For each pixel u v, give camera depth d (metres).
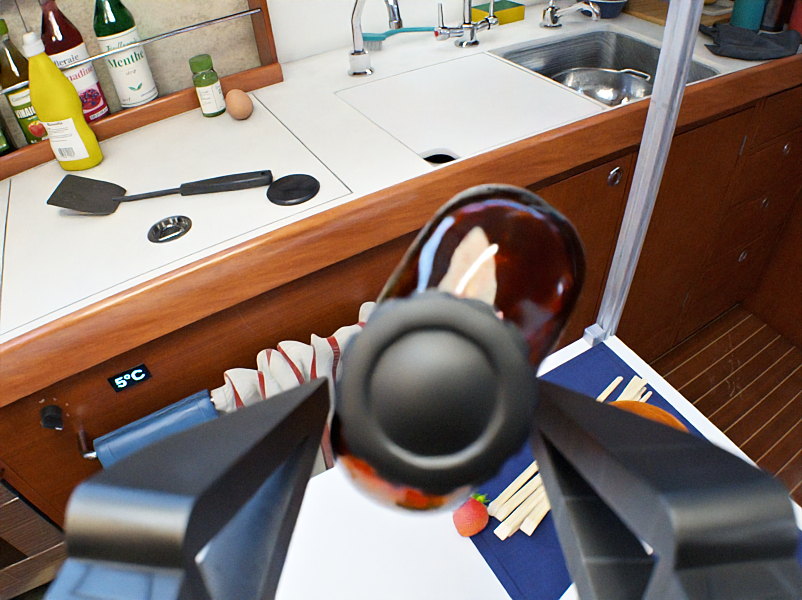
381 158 0.736
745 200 1.175
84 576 0.067
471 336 0.078
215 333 0.626
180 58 0.967
